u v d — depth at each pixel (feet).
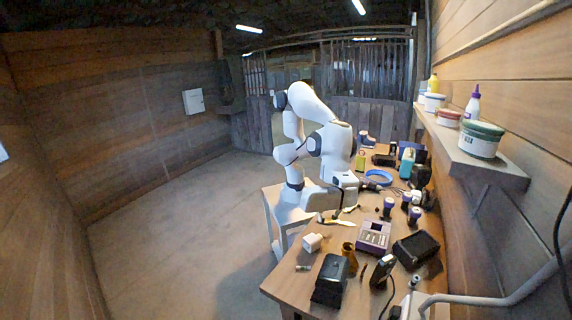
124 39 6.213
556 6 0.396
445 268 1.654
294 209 3.784
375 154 4.403
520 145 0.838
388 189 3.335
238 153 13.758
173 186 9.810
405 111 7.262
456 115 1.680
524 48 0.713
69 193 5.595
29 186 2.595
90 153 6.288
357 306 1.522
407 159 3.368
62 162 5.205
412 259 1.725
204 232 6.508
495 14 0.988
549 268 0.404
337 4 18.988
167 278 4.602
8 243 1.288
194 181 10.217
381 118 8.044
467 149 1.072
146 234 6.291
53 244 2.612
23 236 1.692
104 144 6.821
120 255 5.175
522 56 0.748
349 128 1.657
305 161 11.677
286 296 1.717
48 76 4.019
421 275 1.670
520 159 0.829
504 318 0.578
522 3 0.630
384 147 5.343
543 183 0.591
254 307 3.963
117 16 8.186
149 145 8.966
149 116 8.590
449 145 1.273
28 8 3.621
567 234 0.388
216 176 10.616
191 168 11.727
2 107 2.177
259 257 5.457
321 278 1.429
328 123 1.708
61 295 1.870
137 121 8.081
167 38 8.062
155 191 9.381
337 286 1.368
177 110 9.983
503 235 0.873
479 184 1.436
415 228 2.346
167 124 9.647
